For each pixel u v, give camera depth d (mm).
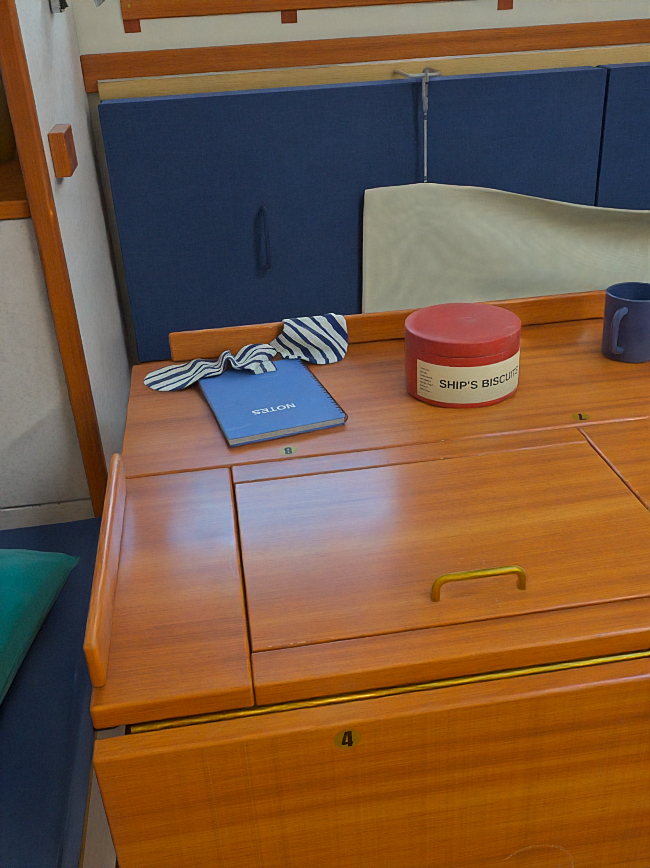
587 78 1762
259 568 833
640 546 834
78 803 983
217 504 938
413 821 758
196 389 1205
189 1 1700
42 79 1251
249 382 1188
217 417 1107
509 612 759
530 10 1807
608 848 818
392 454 1015
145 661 727
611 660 736
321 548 857
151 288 1828
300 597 791
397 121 1743
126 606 792
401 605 774
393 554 842
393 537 867
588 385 1154
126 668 720
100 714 685
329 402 1120
